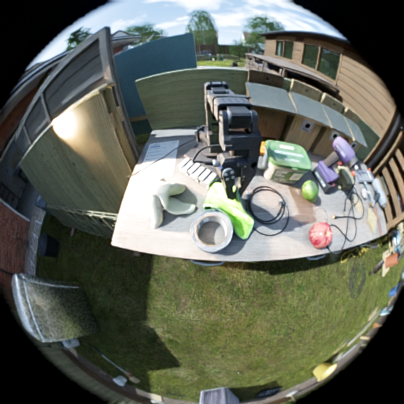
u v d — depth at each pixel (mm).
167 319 908
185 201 444
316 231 305
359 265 768
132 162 589
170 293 1028
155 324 881
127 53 345
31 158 445
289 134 459
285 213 396
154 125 624
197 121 599
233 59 7555
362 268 733
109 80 298
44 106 253
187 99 491
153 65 455
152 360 653
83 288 1013
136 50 342
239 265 1098
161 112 554
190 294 1015
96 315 869
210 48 8494
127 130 494
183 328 865
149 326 869
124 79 503
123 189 661
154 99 486
